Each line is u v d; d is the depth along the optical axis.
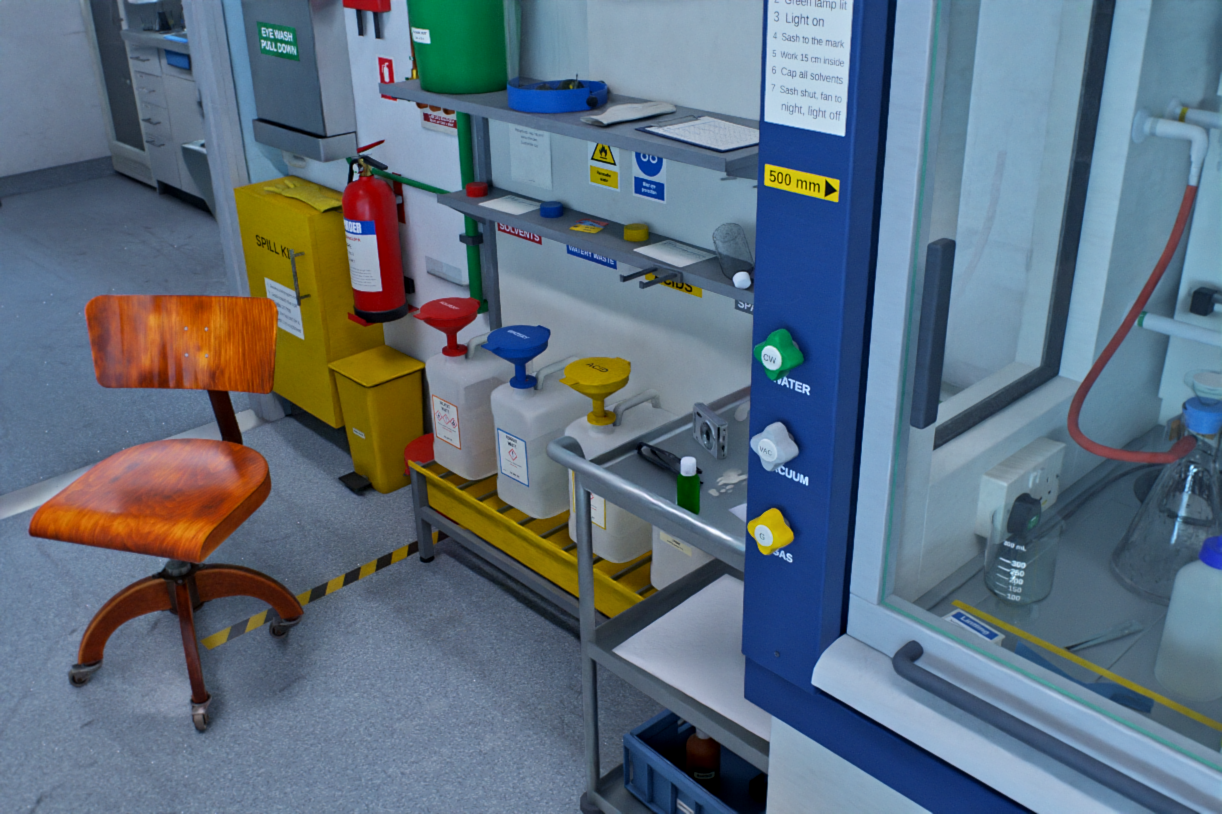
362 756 2.447
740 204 2.292
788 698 1.324
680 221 2.429
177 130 5.974
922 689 1.194
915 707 1.179
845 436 1.153
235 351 2.601
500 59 2.468
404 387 3.337
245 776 2.398
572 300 2.779
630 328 2.655
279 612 2.775
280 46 3.238
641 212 2.507
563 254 2.749
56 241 5.748
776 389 1.174
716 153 1.968
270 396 3.850
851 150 1.017
